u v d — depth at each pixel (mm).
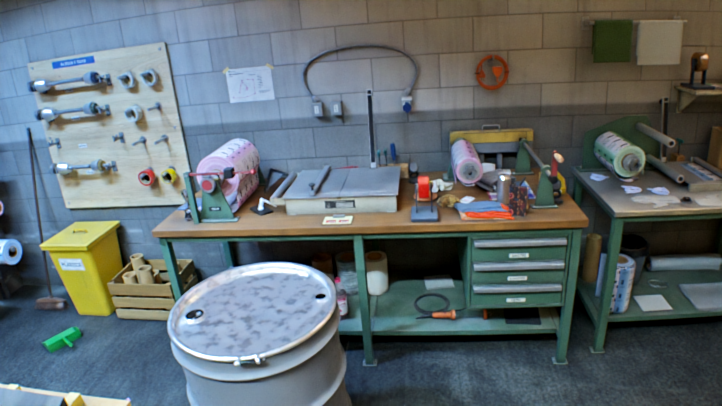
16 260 3215
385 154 2825
